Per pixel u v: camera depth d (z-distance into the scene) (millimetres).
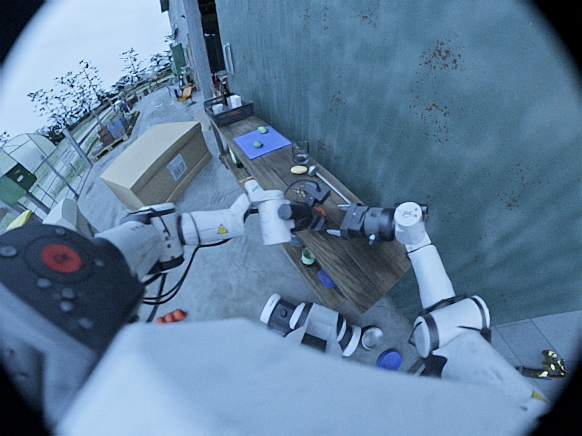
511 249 294
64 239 67
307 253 1104
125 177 1255
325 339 506
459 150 384
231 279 1273
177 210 1677
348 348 820
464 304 190
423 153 524
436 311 219
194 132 1717
